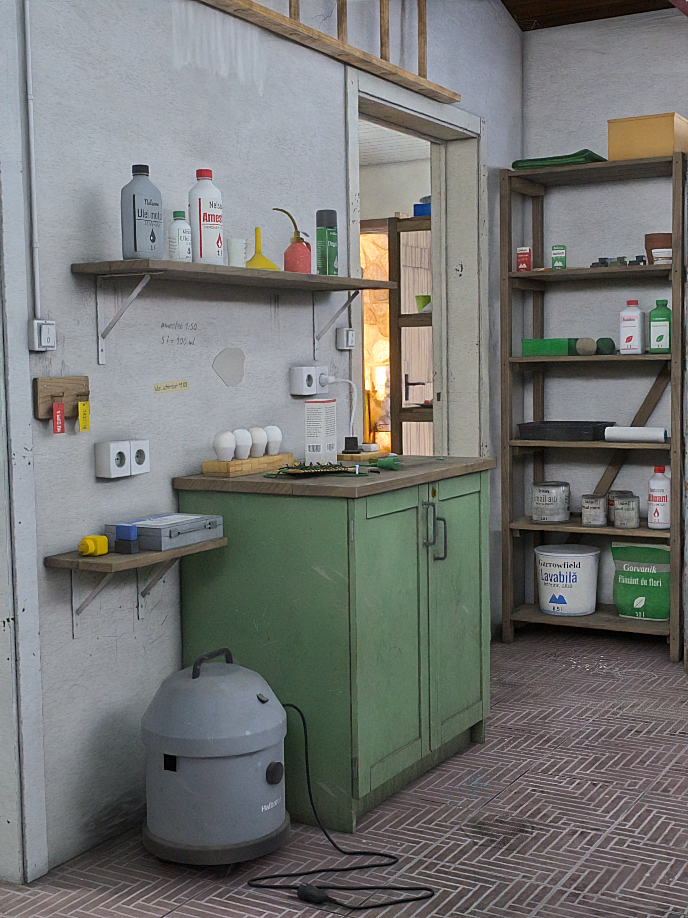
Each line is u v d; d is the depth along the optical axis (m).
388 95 4.185
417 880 2.784
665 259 4.663
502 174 4.895
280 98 3.632
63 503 2.883
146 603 3.157
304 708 3.099
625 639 5.084
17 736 2.775
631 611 4.931
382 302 11.474
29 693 2.787
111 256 3.005
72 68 2.870
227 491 3.143
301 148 3.740
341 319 3.976
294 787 3.134
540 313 5.239
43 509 2.826
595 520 4.860
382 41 4.055
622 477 5.162
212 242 3.066
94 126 2.940
